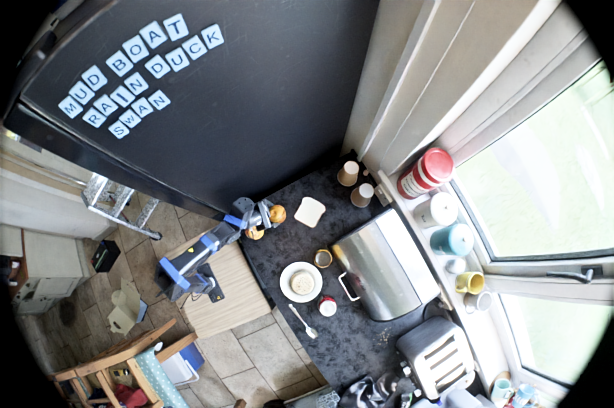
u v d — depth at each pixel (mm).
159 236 1730
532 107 279
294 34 331
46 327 1395
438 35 294
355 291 831
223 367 1514
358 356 782
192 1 187
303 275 832
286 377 1504
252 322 1631
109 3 120
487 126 419
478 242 643
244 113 469
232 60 320
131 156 362
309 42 365
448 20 254
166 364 1193
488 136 431
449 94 360
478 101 395
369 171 948
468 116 449
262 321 1635
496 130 399
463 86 318
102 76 189
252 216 754
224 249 948
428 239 753
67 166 1216
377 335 805
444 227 763
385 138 687
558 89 204
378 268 720
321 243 905
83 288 1624
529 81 251
